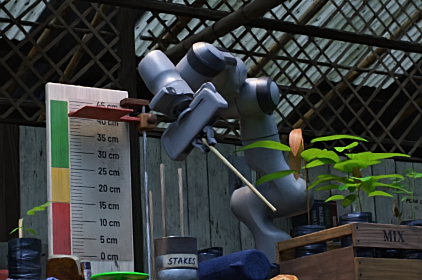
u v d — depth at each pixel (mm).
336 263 3059
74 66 8120
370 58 9716
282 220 7542
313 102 10422
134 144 7100
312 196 3499
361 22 9436
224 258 2853
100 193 3445
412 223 3189
